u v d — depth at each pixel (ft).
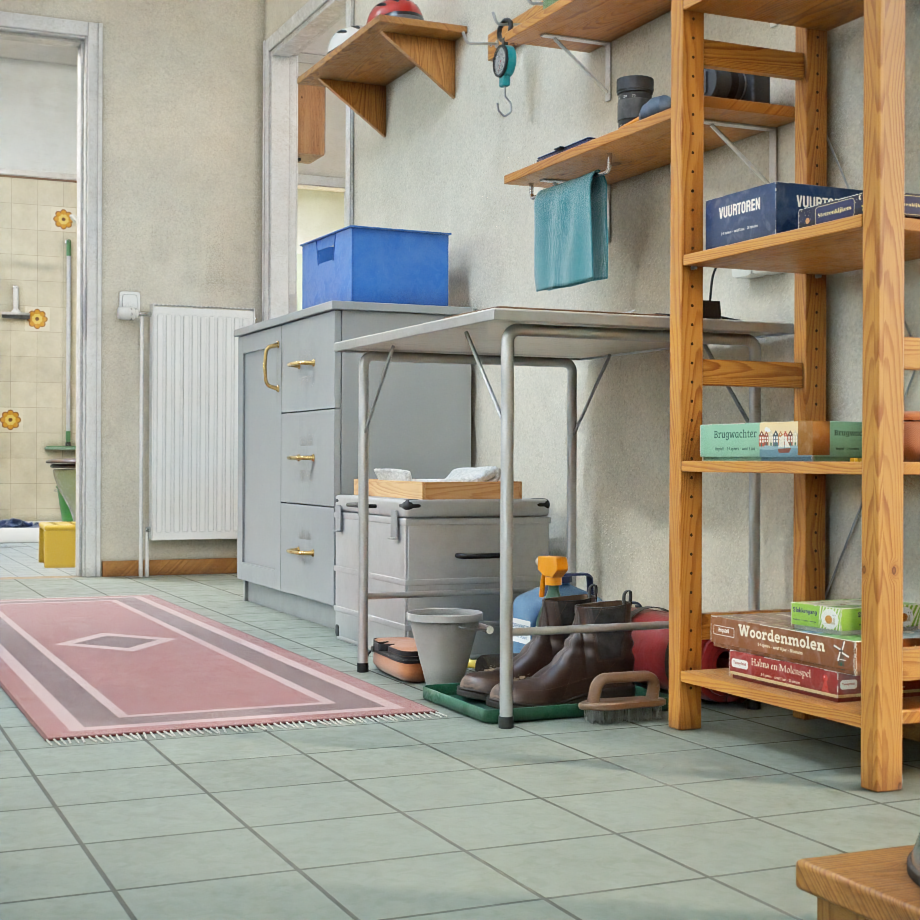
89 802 6.275
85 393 18.170
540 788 6.579
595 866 5.319
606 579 10.816
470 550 10.843
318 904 4.851
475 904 4.858
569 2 9.861
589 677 8.622
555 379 11.572
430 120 13.940
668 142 9.344
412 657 9.627
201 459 18.467
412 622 9.347
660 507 10.131
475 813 6.109
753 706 8.690
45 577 18.107
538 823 5.945
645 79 9.501
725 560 9.408
